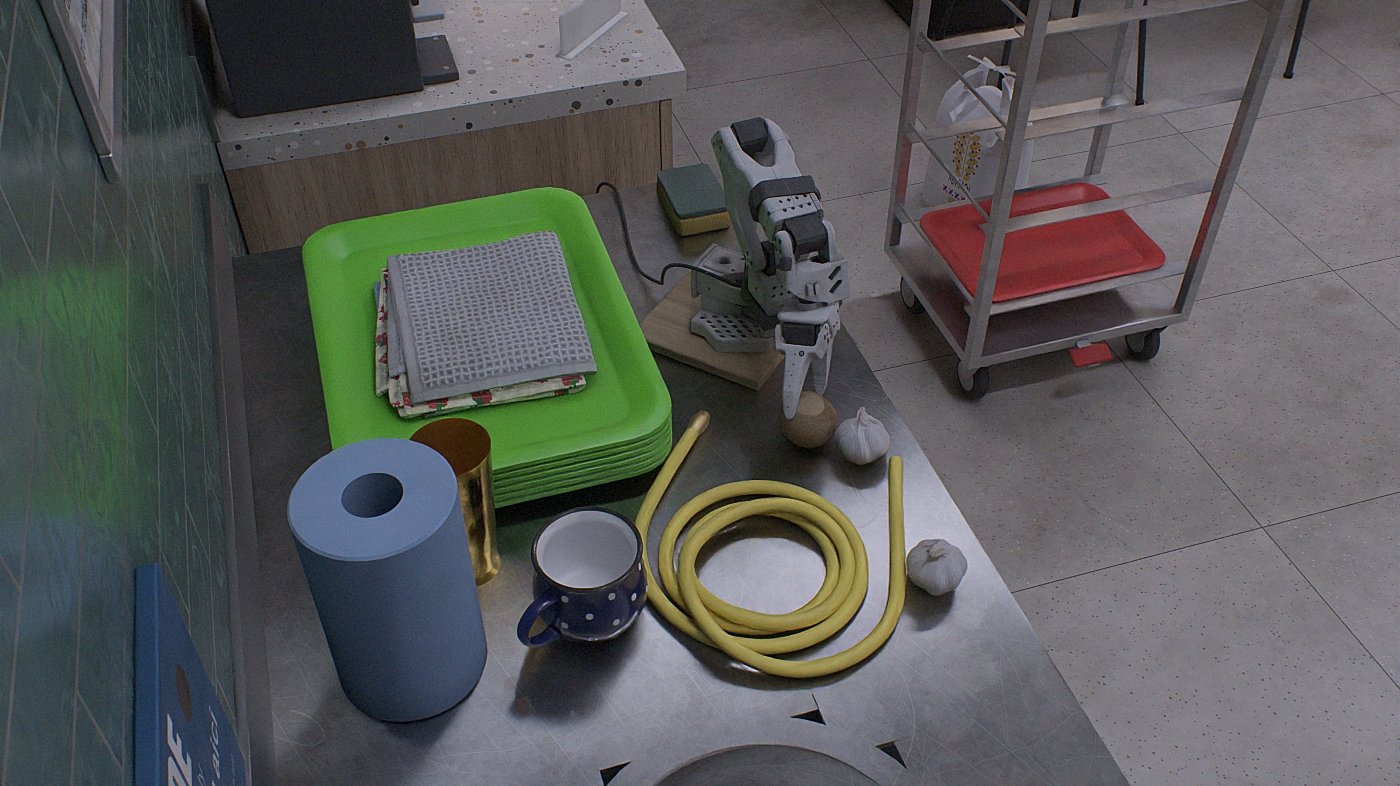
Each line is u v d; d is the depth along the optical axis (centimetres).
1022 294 247.3
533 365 122.0
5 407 54.3
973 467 247.1
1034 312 257.8
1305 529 235.6
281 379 132.4
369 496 96.6
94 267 77.5
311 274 134.2
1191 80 352.0
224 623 95.3
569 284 129.4
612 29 186.6
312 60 166.6
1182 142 329.6
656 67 178.6
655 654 107.5
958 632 109.0
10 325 57.7
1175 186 241.1
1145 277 252.0
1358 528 235.8
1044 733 101.9
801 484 121.4
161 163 114.5
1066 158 324.7
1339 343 272.8
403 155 173.6
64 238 71.5
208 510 98.9
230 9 159.3
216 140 164.4
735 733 101.7
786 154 122.6
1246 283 287.7
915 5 238.2
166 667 67.7
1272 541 233.6
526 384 122.0
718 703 104.0
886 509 119.1
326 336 127.1
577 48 182.4
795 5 385.5
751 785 103.3
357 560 89.4
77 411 66.0
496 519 118.4
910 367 268.0
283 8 161.1
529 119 175.8
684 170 154.3
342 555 89.5
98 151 85.8
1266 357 269.8
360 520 91.8
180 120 135.0
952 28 371.1
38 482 56.6
